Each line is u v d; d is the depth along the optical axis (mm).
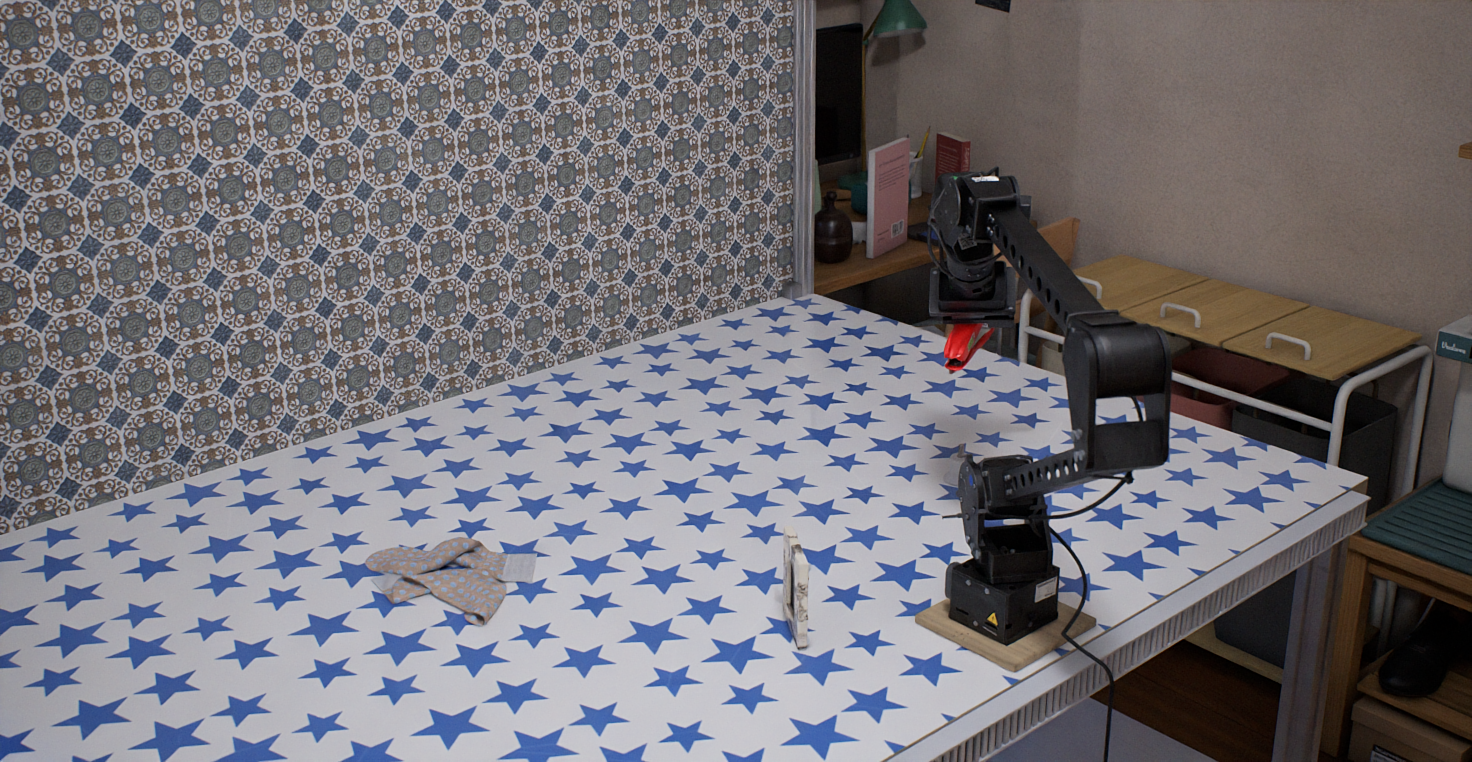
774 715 1729
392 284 2460
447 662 1838
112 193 2133
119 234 2154
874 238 3445
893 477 2287
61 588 2014
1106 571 2019
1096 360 1483
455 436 2444
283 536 2139
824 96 3783
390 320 2475
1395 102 3001
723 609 1943
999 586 1828
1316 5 3076
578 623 1916
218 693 1784
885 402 2548
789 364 2710
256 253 2295
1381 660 3047
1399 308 3096
